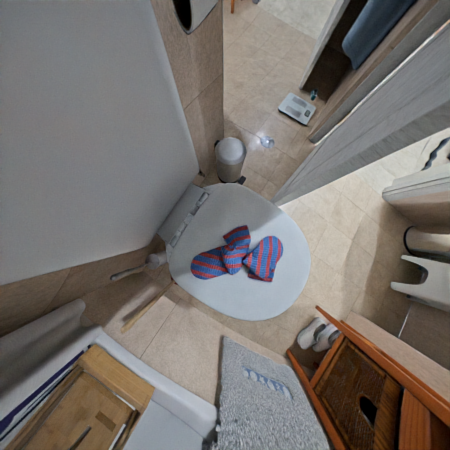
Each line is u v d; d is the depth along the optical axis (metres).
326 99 0.863
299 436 0.299
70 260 0.125
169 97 0.125
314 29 0.950
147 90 0.100
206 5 0.138
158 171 0.191
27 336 0.180
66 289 0.272
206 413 0.254
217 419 0.255
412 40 0.340
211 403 0.281
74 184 0.093
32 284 0.202
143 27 0.074
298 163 0.790
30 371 0.173
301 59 0.908
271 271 0.277
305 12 0.966
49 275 0.219
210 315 0.685
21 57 0.053
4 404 0.154
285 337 0.678
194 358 0.385
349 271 0.726
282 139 0.805
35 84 0.057
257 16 0.951
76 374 0.233
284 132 0.812
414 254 0.730
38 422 0.222
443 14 0.318
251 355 0.491
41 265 0.099
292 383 0.438
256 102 0.835
